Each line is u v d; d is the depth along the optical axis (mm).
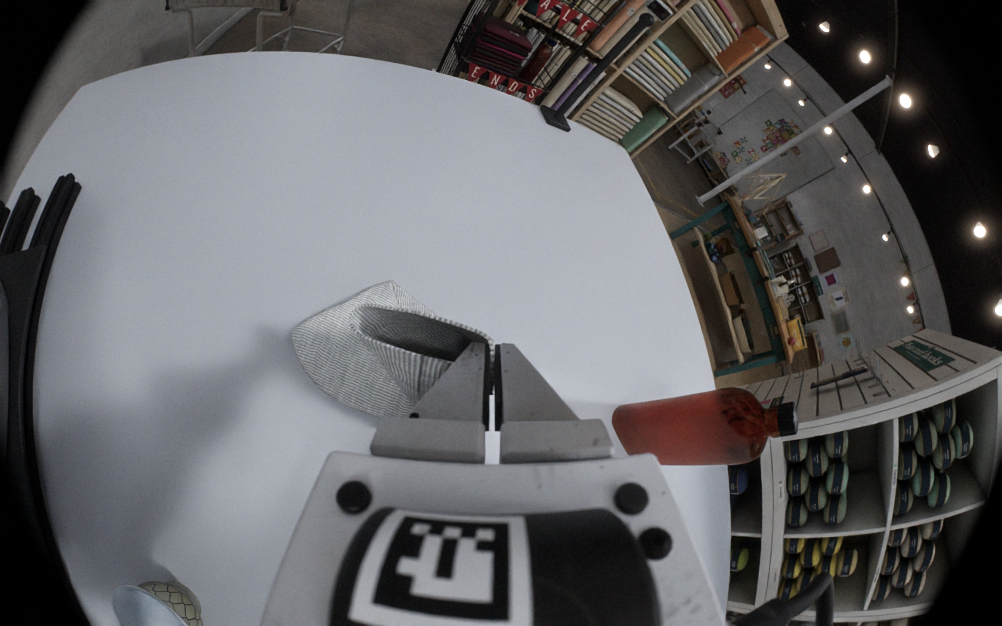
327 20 1406
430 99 370
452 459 57
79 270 80
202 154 181
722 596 356
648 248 527
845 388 482
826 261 3470
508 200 369
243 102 216
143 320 126
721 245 2230
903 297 1955
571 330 348
